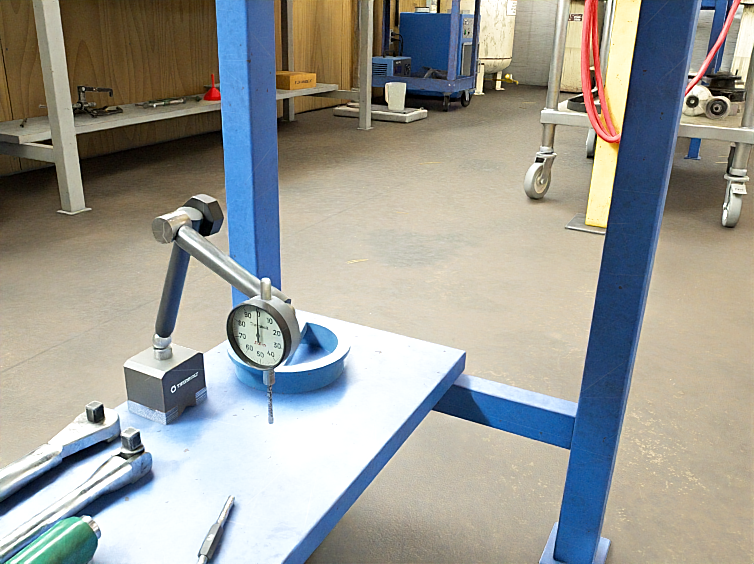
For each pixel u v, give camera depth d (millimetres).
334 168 2749
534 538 830
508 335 1357
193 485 572
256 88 787
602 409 701
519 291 1574
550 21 6054
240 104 789
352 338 837
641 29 571
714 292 1596
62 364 1204
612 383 687
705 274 1708
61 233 1895
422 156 3020
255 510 545
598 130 1879
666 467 967
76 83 2696
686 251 1875
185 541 511
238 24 755
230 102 794
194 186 2424
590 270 1715
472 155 3070
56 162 2027
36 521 500
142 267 1662
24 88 2499
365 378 747
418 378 749
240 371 731
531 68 6265
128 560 492
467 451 994
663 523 858
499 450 998
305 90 3430
